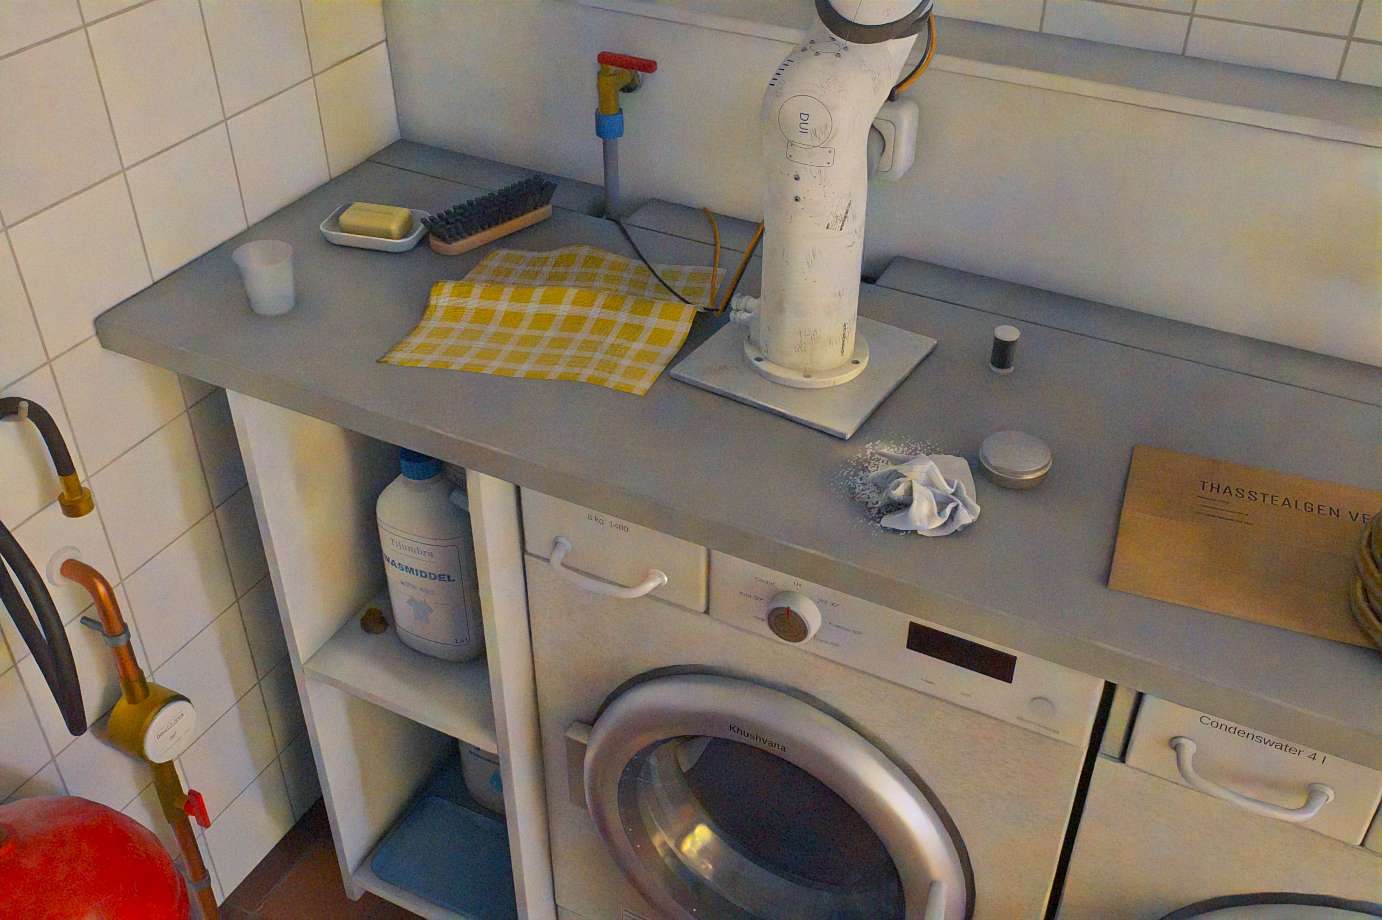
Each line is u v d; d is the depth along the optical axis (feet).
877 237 5.180
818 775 4.448
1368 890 3.869
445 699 5.346
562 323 4.726
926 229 5.068
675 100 5.259
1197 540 3.827
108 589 4.923
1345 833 3.780
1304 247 4.483
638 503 4.007
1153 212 4.646
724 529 3.903
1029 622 3.586
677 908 5.276
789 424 4.282
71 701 4.315
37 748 5.094
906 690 4.273
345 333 4.689
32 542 4.800
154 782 5.505
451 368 4.516
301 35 5.292
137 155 4.741
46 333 4.605
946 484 3.928
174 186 4.928
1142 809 4.092
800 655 4.406
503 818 6.562
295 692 6.460
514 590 4.806
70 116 4.455
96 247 4.692
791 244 4.160
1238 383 4.492
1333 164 4.306
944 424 4.290
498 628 4.777
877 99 4.007
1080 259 4.857
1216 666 3.454
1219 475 4.069
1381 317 4.493
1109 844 4.233
